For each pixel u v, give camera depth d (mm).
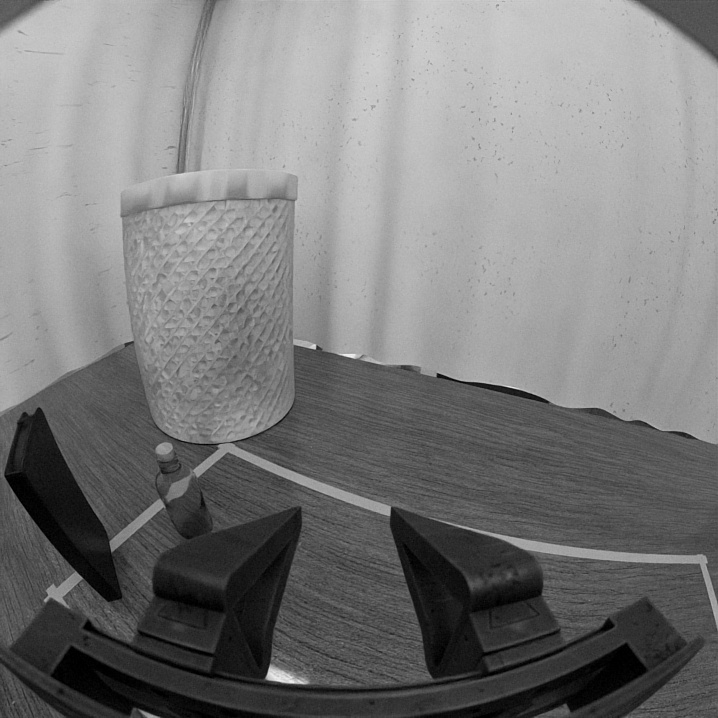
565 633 167
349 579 239
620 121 283
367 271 584
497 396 533
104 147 417
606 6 166
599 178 348
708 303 314
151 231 266
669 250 331
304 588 227
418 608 88
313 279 630
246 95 506
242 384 368
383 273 566
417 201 493
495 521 298
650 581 183
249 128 540
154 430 389
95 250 504
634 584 188
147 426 394
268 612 81
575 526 277
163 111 505
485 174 428
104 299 564
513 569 60
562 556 245
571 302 453
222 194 269
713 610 111
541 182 406
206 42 460
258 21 405
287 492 328
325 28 387
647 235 356
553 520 290
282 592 96
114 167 462
